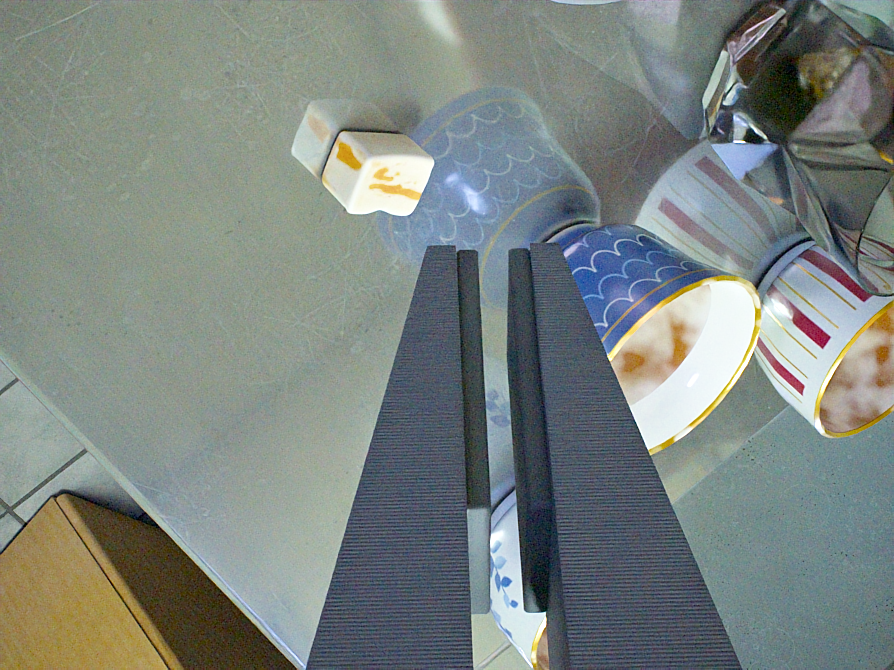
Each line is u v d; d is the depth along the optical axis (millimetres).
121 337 533
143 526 1958
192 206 517
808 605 1330
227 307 554
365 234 572
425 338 146
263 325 570
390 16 516
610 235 615
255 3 482
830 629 1316
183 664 1704
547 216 626
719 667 118
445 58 542
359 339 605
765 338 728
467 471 136
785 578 1347
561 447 135
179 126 494
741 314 629
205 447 591
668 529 128
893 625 1305
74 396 537
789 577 1346
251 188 527
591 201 636
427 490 132
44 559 1825
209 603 1915
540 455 137
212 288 544
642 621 121
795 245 745
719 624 121
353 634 121
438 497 131
